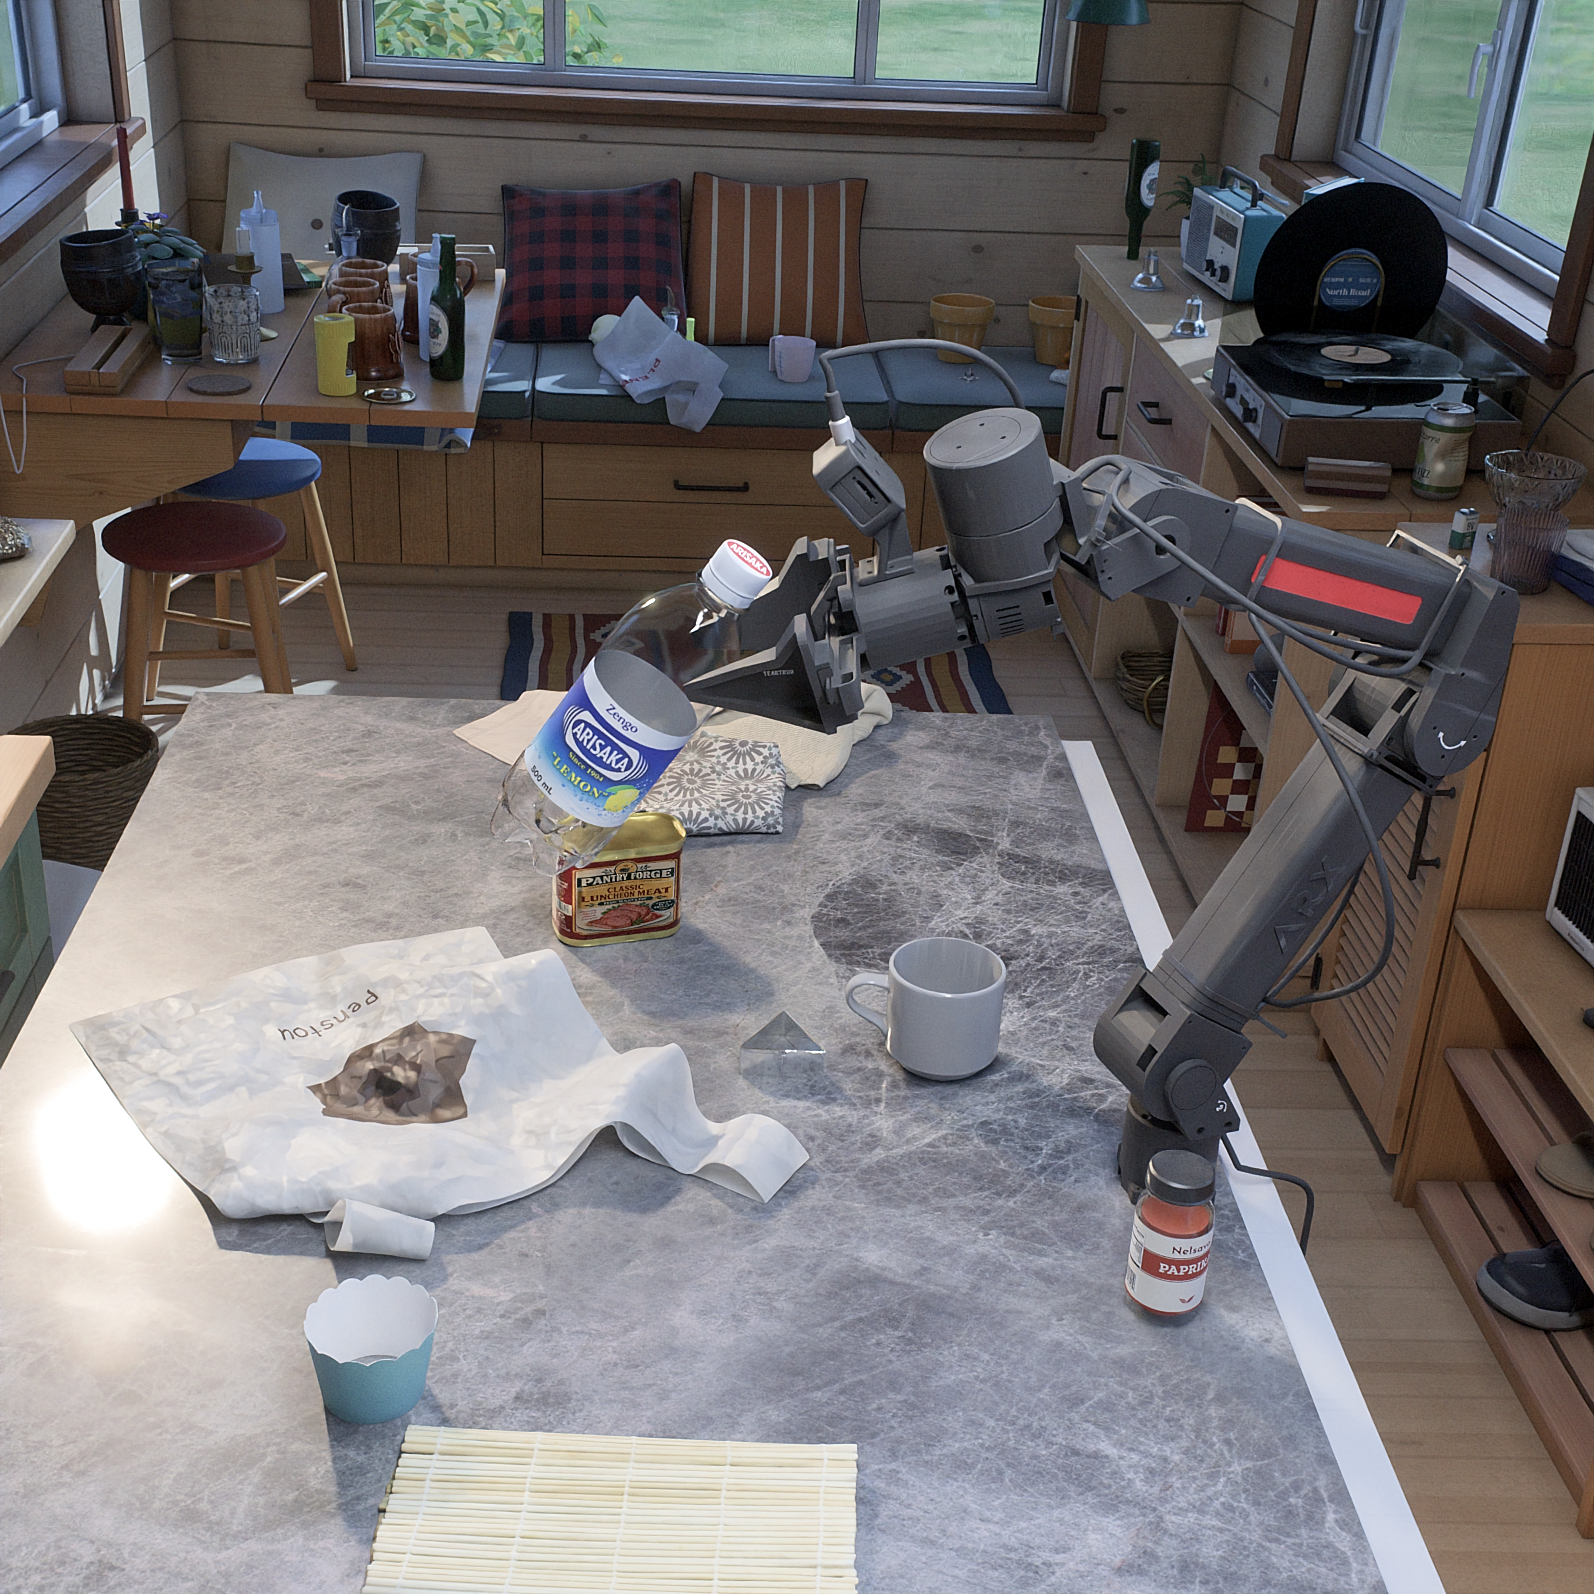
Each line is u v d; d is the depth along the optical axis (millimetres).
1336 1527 1148
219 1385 1203
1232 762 3533
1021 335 5107
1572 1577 2295
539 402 4472
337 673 4255
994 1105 1479
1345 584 1215
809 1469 1148
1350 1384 1251
